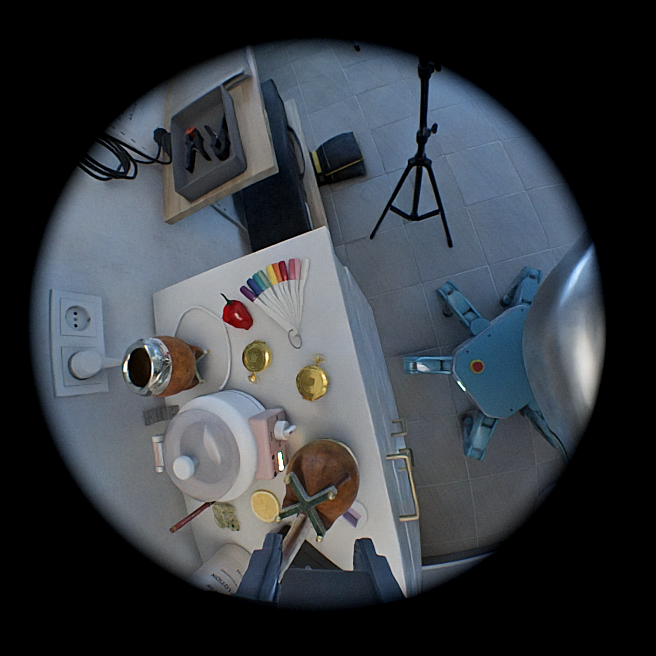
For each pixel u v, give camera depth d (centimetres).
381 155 123.4
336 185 129.5
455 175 111.6
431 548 100.8
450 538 98.9
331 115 134.2
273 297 37.3
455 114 113.1
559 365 16.7
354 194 126.1
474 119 109.9
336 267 36.3
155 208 53.3
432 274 111.9
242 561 34.0
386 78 126.0
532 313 20.6
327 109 135.4
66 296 31.2
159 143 53.8
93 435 31.2
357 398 33.5
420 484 105.7
